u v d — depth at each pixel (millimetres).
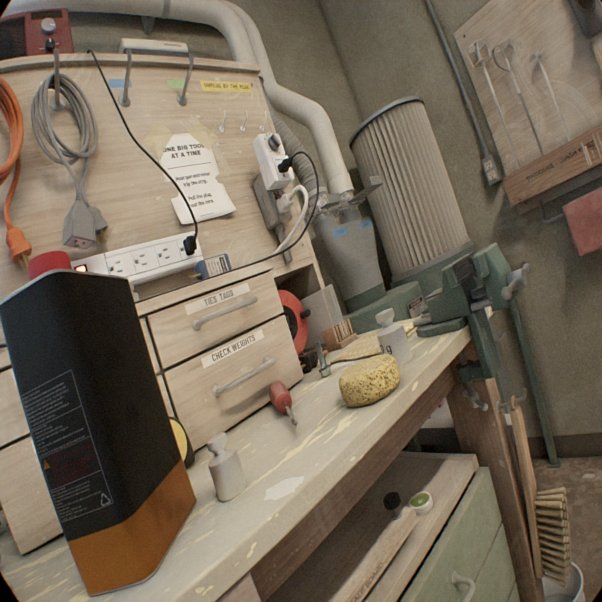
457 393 600
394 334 430
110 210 580
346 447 287
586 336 1274
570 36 1062
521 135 1292
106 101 611
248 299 537
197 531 253
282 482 274
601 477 1190
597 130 1006
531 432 1533
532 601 552
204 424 490
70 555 295
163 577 208
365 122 1375
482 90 1363
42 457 212
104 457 213
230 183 750
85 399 214
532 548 542
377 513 499
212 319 496
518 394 1550
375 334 666
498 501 577
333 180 1178
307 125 1222
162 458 276
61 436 212
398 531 443
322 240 1066
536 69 1188
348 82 1886
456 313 466
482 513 527
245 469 337
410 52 1577
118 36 1085
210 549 221
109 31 1067
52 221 517
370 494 624
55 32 590
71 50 606
